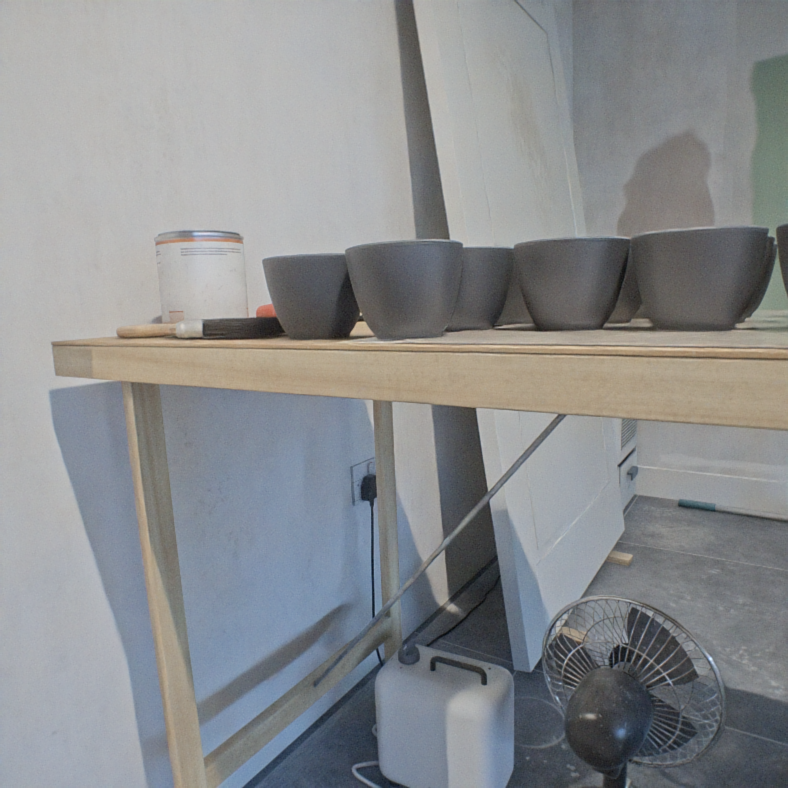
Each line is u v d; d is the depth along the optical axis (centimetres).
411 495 142.9
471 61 127.2
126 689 80.7
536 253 43.9
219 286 69.7
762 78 195.6
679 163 214.2
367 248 41.1
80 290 72.4
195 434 88.5
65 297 70.9
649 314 42.4
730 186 206.5
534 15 167.4
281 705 86.4
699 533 199.0
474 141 124.2
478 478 174.9
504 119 140.2
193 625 90.0
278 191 100.0
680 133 212.4
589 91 227.1
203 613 91.5
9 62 63.6
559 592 143.0
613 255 42.9
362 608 128.2
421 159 138.0
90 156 72.3
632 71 217.6
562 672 86.2
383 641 108.4
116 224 75.9
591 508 169.8
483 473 177.7
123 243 76.9
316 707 116.6
